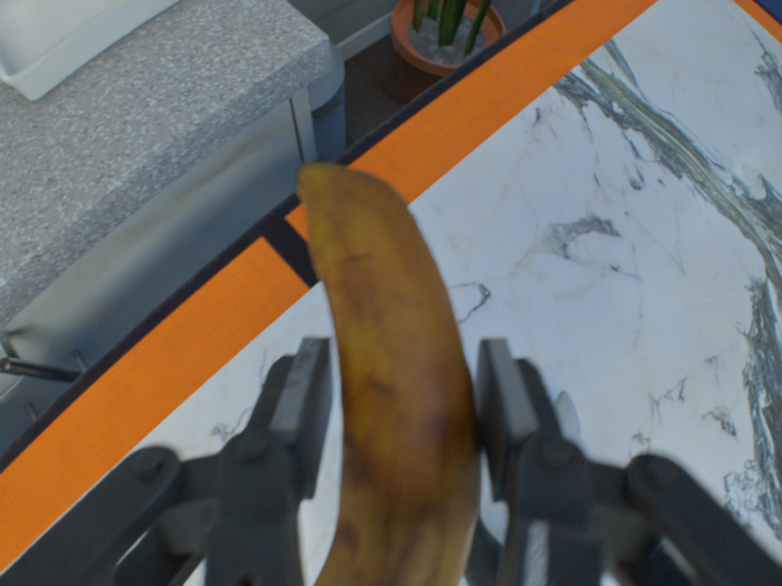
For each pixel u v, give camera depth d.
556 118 0.353
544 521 0.068
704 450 0.293
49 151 0.300
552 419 0.096
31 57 0.317
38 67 0.287
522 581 0.054
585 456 0.080
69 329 0.444
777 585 0.053
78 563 0.059
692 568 0.060
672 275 0.325
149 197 0.332
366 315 0.114
